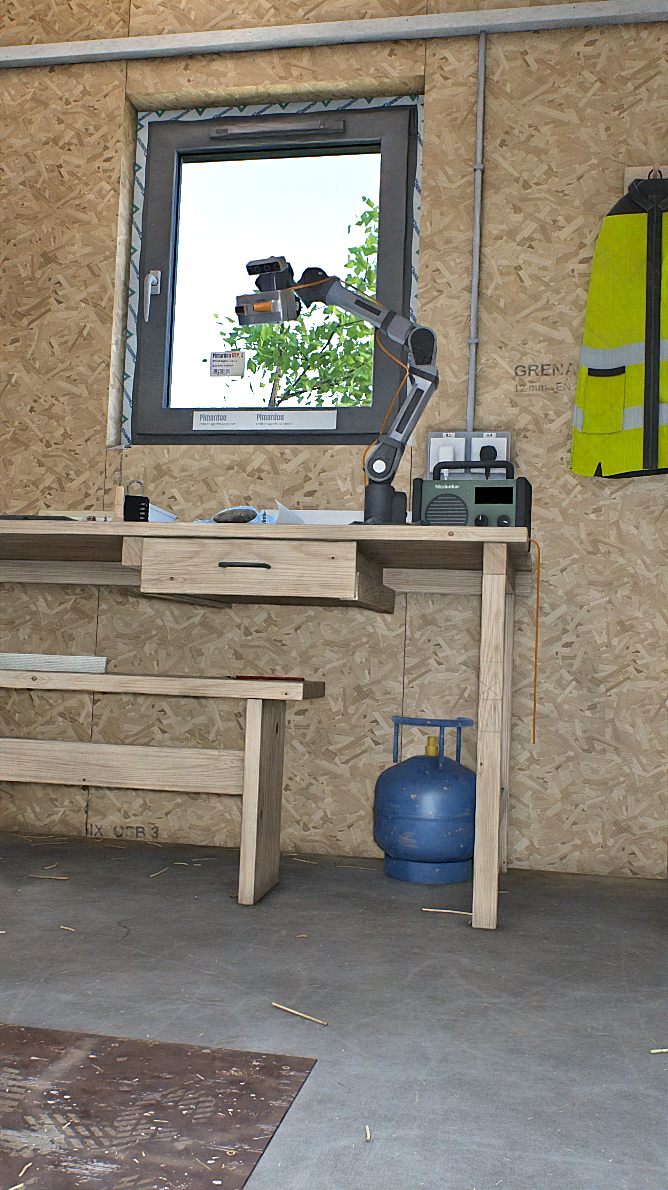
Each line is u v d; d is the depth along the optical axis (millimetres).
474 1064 1323
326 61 2858
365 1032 1422
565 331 2689
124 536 2204
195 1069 1268
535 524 2669
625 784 2586
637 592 2612
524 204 2731
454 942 1899
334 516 2660
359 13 2850
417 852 2384
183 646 2819
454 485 2437
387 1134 1118
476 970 1731
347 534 2091
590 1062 1345
